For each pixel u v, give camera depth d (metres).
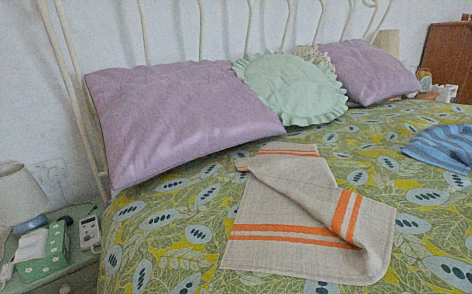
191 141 0.657
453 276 0.342
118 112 0.658
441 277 0.343
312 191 0.529
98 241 0.814
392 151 0.668
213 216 0.518
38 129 0.906
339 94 1.026
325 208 0.468
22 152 0.902
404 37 1.956
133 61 0.998
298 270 0.381
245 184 0.597
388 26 1.802
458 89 2.007
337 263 0.385
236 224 0.486
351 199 0.497
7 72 0.814
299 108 0.875
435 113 0.938
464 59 1.931
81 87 0.825
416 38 2.053
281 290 0.360
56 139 0.945
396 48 1.557
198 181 0.639
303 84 0.908
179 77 0.806
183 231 0.493
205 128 0.679
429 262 0.367
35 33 0.819
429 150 0.616
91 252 0.799
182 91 0.722
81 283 0.804
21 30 0.800
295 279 0.371
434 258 0.372
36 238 0.777
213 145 0.697
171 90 0.711
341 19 1.531
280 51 1.191
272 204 0.513
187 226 0.503
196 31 1.091
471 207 0.469
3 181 0.754
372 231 0.430
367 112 0.996
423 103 1.101
